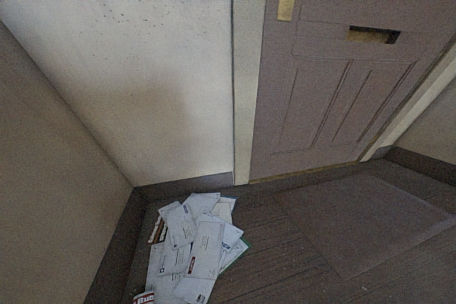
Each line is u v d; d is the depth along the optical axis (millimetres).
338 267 498
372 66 630
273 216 690
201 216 672
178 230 609
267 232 618
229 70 478
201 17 379
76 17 325
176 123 547
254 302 425
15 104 292
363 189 847
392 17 511
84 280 350
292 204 748
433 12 539
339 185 879
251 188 866
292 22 442
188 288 444
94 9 325
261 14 394
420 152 986
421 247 561
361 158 1101
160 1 343
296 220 664
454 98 816
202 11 373
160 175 692
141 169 641
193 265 496
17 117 291
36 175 301
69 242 336
